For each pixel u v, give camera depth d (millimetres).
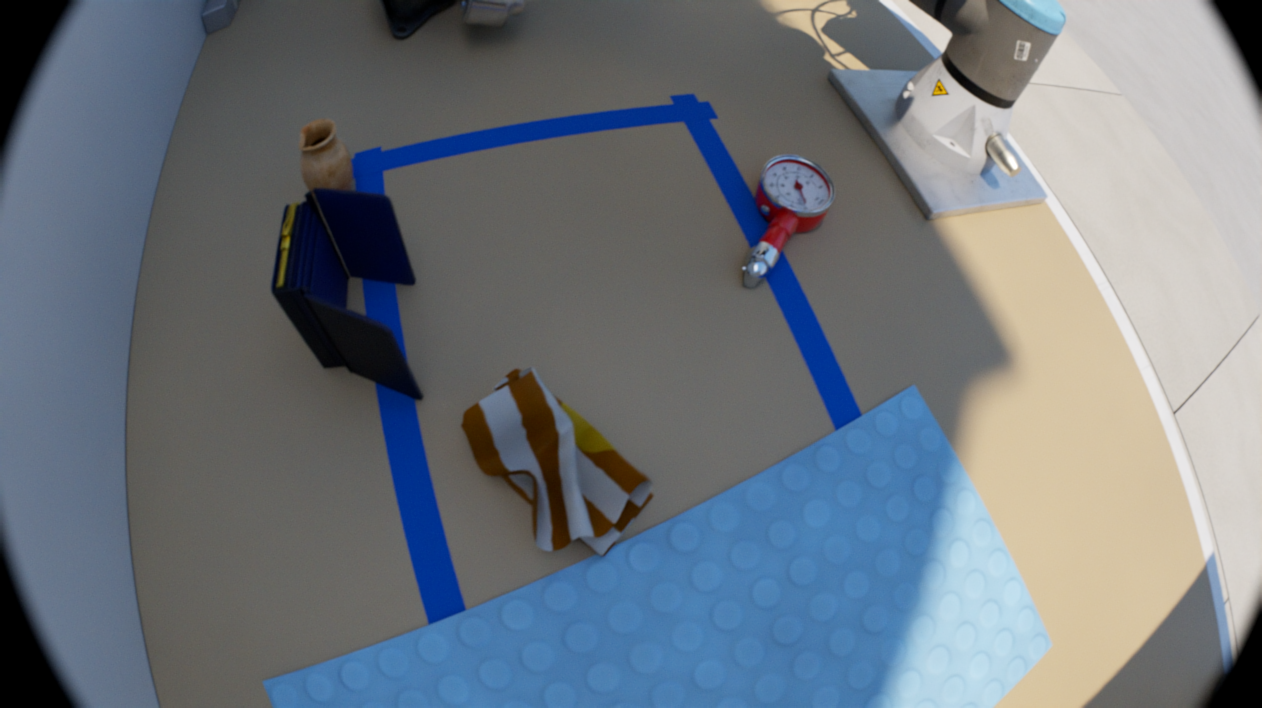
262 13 574
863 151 545
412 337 402
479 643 317
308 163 390
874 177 530
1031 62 418
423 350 399
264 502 335
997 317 476
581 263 445
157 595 288
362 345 329
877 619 348
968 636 345
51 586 189
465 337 407
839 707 319
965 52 454
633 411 398
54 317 254
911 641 342
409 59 536
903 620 348
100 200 325
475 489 362
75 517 238
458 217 452
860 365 435
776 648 335
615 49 570
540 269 439
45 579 185
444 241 440
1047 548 383
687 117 531
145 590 287
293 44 542
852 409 418
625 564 350
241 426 355
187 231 418
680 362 418
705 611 342
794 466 390
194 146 463
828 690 324
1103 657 340
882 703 321
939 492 393
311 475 349
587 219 464
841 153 538
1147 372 484
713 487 381
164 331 375
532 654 318
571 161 490
